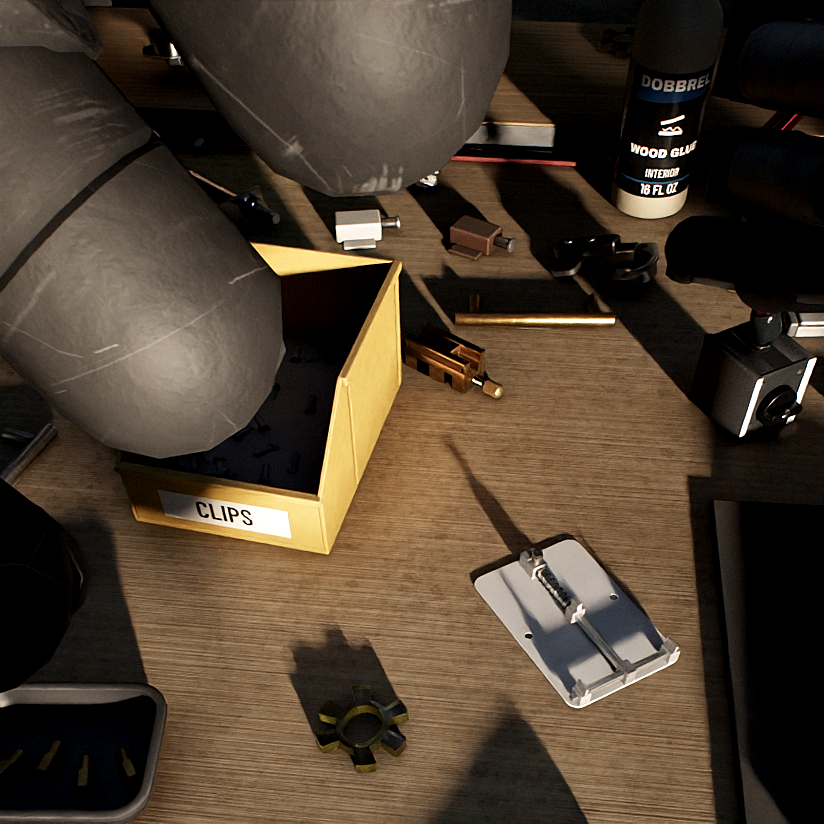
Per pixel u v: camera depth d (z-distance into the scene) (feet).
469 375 2.428
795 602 2.037
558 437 2.359
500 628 2.032
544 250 2.807
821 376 2.472
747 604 2.036
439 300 2.680
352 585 2.105
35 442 2.329
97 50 0.272
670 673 1.960
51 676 1.981
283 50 0.217
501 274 2.744
